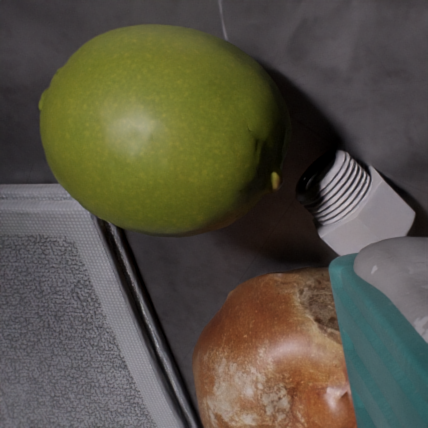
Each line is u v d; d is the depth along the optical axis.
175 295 0.348
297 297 0.297
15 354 0.388
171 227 0.238
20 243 0.341
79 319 0.361
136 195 0.231
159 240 0.331
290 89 0.272
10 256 0.348
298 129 0.281
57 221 0.324
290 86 0.272
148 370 0.366
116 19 0.275
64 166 0.240
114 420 0.400
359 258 0.075
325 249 0.310
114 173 0.229
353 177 0.267
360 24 0.252
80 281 0.345
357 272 0.074
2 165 0.330
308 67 0.266
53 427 0.418
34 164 0.325
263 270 0.326
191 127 0.225
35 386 0.401
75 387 0.393
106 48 0.239
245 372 0.293
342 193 0.265
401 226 0.270
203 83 0.229
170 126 0.224
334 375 0.285
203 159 0.226
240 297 0.309
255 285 0.309
